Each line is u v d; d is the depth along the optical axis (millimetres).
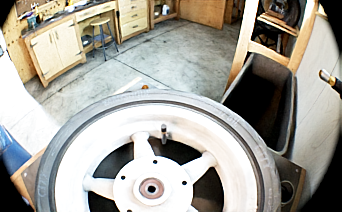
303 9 1022
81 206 190
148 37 2987
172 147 374
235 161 243
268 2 1816
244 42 1130
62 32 1746
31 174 268
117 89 1862
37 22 1474
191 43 2807
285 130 555
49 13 1717
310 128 398
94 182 233
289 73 895
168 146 376
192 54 2497
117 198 197
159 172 235
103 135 293
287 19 1304
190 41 2872
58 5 1894
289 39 1790
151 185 210
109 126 295
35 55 1550
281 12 2340
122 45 2740
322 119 326
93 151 271
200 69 2187
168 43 2781
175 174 232
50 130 1365
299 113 585
